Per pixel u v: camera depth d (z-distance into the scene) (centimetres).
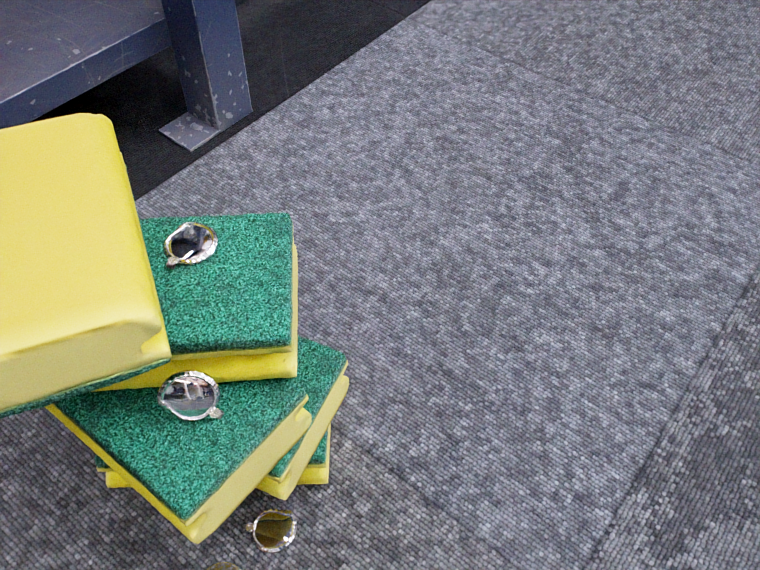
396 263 62.3
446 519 47.4
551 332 57.7
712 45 86.2
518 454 50.6
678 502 48.5
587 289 60.8
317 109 76.8
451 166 71.0
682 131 75.2
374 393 53.6
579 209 67.2
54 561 45.2
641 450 51.0
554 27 88.4
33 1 68.8
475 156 72.1
